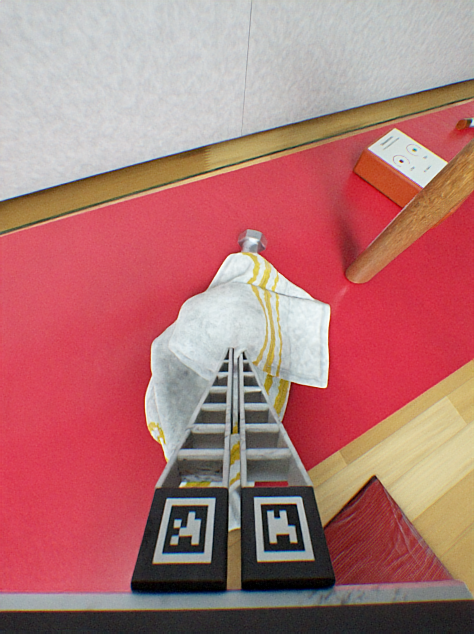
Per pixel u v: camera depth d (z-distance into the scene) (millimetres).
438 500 198
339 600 62
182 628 50
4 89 180
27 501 175
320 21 237
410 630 50
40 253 247
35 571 162
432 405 226
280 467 97
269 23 220
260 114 293
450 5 281
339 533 183
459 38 327
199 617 52
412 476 203
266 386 197
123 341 222
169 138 268
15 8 152
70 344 218
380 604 55
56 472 183
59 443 190
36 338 217
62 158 237
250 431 104
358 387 225
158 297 241
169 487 81
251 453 93
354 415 216
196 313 192
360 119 418
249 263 225
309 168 324
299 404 216
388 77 330
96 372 211
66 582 162
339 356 234
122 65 199
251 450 94
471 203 326
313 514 75
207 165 357
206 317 189
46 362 210
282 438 101
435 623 51
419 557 180
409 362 238
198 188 295
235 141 345
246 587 64
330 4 228
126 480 185
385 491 195
